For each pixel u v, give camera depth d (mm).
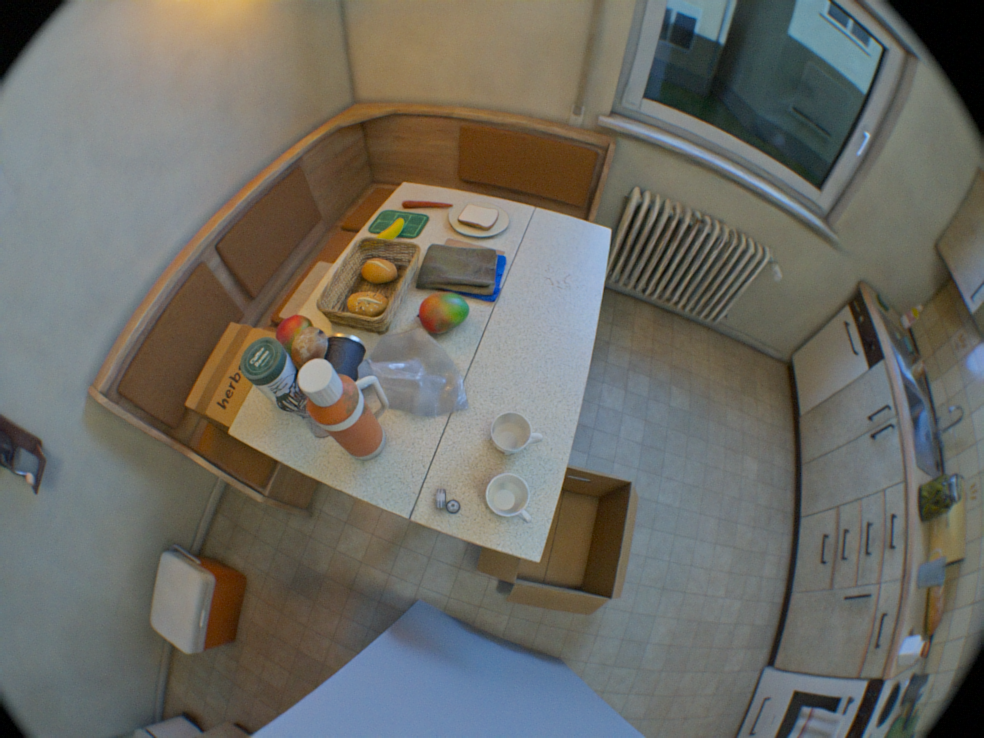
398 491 691
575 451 1511
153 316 767
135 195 575
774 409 1624
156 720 683
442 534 1347
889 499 674
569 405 783
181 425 995
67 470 539
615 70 898
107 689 470
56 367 475
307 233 1329
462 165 1443
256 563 1237
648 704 994
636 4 644
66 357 508
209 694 899
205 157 758
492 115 1194
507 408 777
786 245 1175
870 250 860
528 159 1326
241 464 979
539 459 728
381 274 882
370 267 887
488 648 916
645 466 1483
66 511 523
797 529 1274
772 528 1323
